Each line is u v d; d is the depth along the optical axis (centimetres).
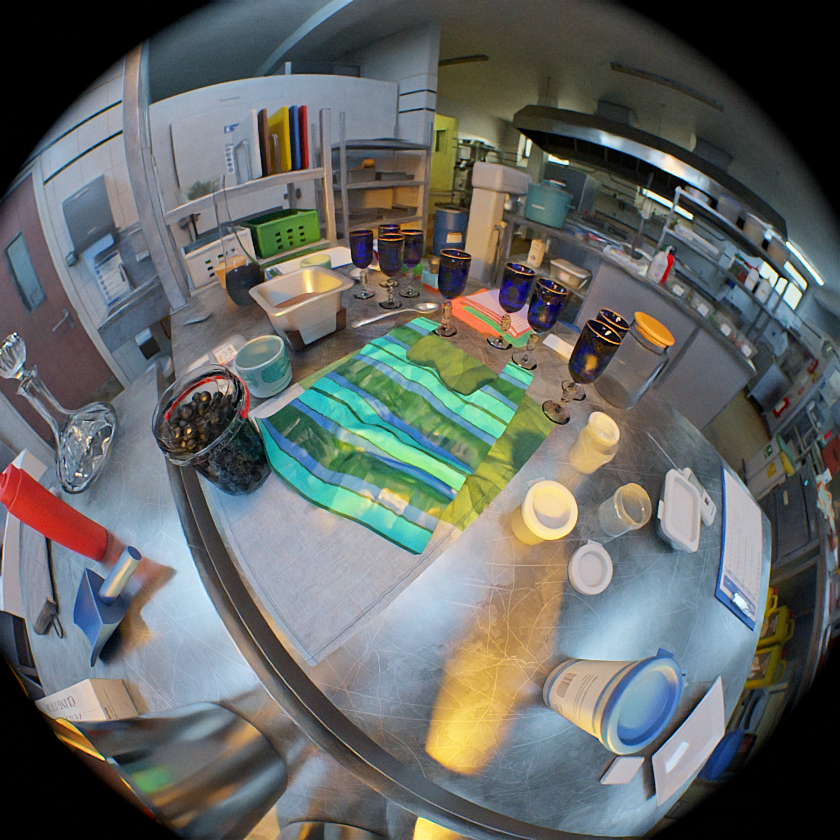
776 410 146.4
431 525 27.6
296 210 94.7
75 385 78.9
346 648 20.3
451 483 30.0
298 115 48.2
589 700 10.6
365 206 229.0
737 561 21.0
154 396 31.8
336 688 17.4
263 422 32.3
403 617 22.7
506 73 131.6
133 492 21.9
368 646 20.6
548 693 15.9
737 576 19.3
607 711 8.0
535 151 276.3
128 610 13.3
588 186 275.2
